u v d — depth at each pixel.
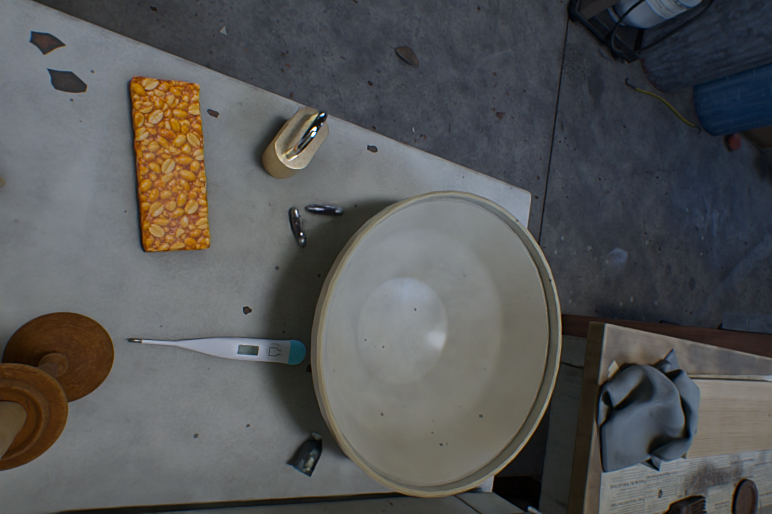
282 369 0.356
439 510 0.379
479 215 0.364
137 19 1.051
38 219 0.282
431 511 0.374
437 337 0.422
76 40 0.292
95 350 0.289
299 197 0.364
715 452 0.725
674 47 1.877
